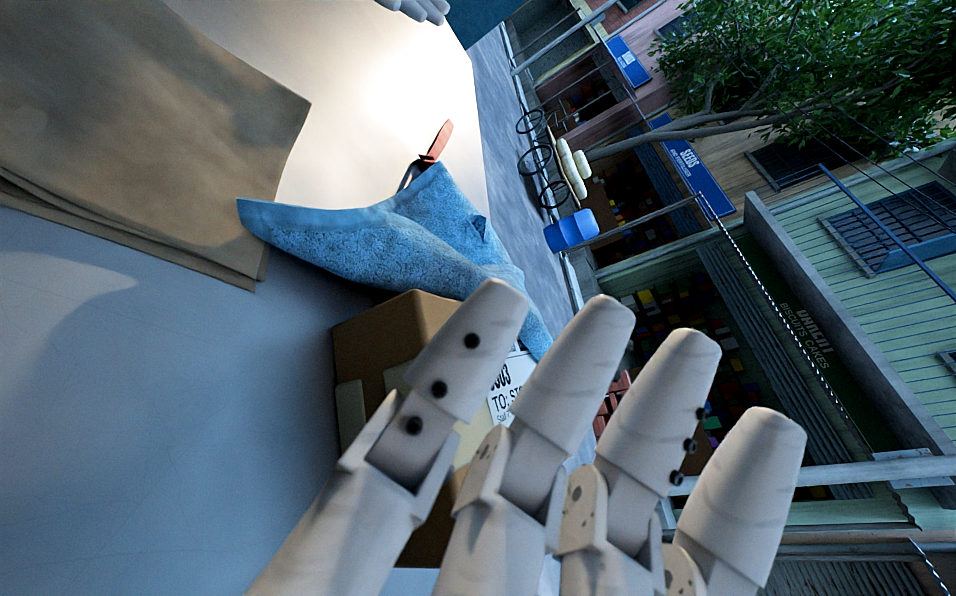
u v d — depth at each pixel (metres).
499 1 0.751
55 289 0.098
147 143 0.128
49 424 0.089
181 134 0.140
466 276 0.187
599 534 0.054
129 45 0.134
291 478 0.134
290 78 0.217
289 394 0.145
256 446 0.128
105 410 0.098
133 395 0.104
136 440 0.101
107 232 0.112
